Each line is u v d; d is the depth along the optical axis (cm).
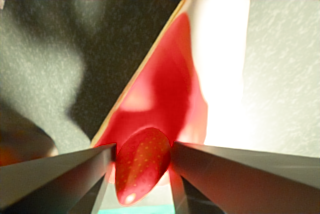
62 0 7.5
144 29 7.3
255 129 8.9
